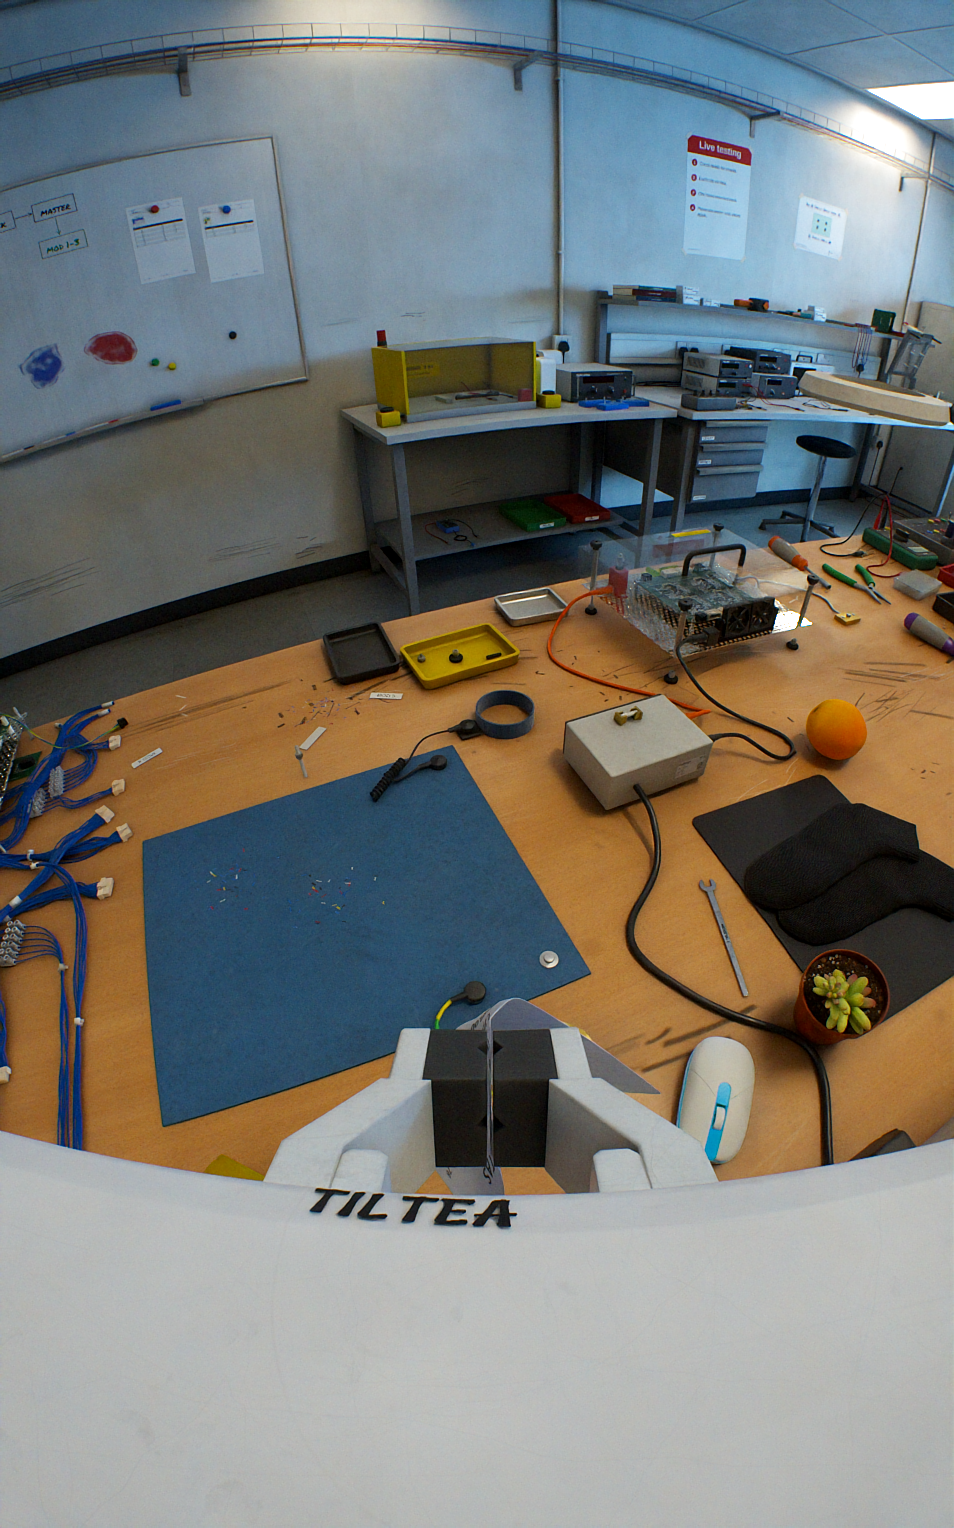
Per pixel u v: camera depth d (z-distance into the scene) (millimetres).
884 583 931
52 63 979
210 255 1667
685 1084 368
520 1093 82
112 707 745
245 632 2477
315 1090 392
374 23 1150
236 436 2197
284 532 2568
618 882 511
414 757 635
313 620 2506
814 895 466
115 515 2198
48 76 992
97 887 522
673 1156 61
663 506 3232
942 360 2795
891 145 1946
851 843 506
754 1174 332
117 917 502
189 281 1704
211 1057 407
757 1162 337
